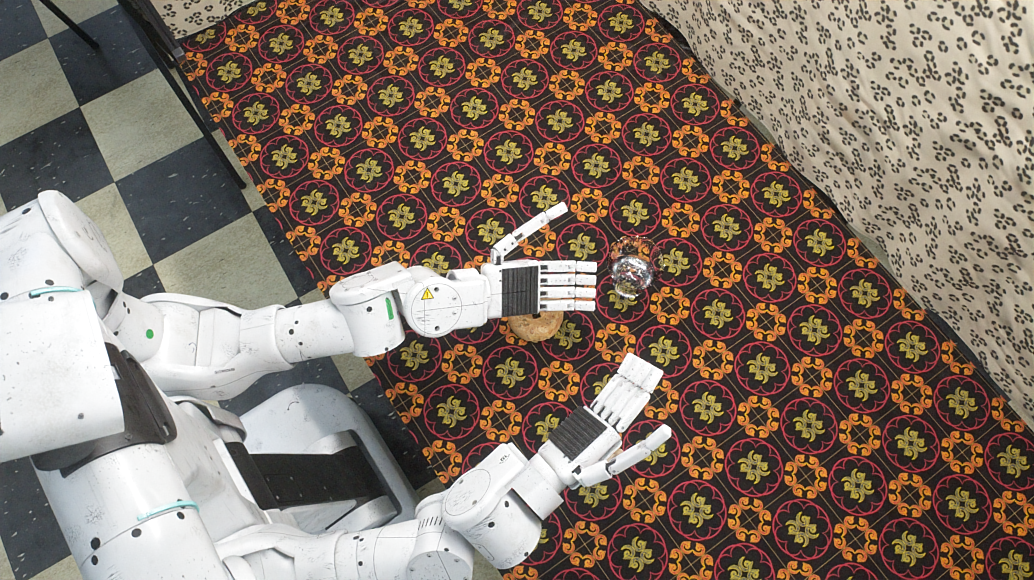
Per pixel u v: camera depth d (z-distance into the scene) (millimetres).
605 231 1305
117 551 612
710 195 1325
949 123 997
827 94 1162
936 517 1133
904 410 1190
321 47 1448
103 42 2373
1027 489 1145
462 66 1427
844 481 1154
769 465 1165
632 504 1148
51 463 602
